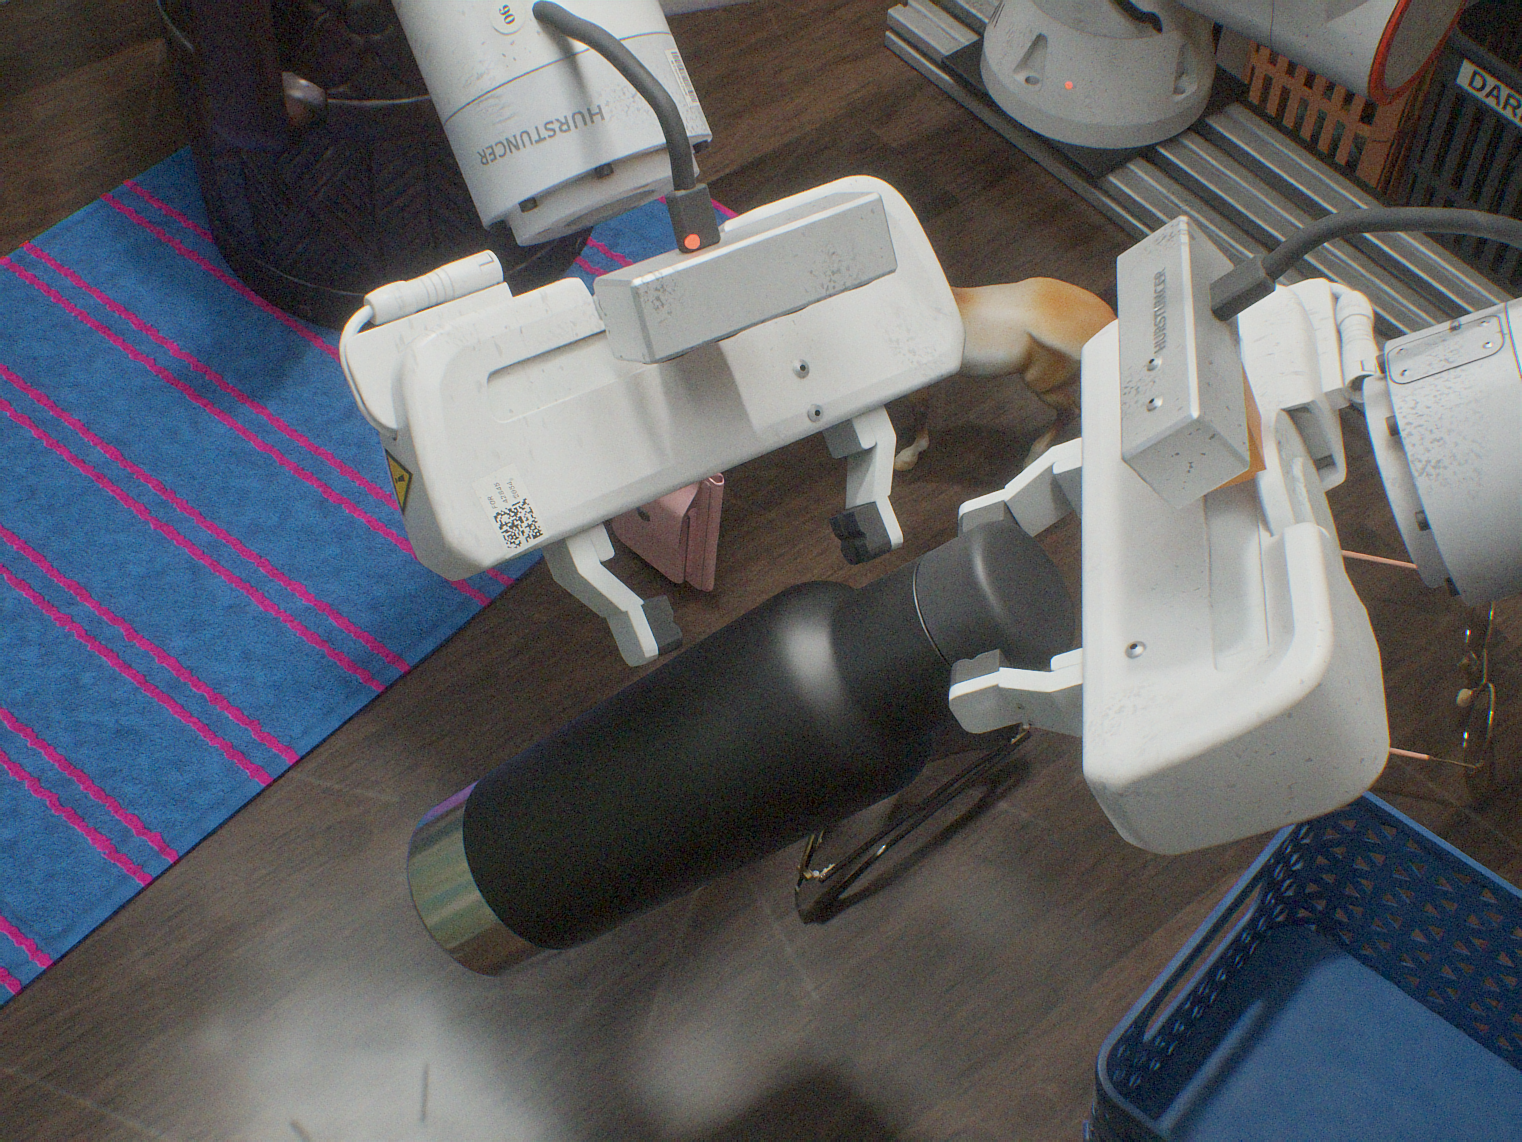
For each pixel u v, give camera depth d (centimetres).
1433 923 102.0
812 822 71.3
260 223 126.2
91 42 146.8
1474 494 59.3
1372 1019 105.2
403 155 119.7
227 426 125.7
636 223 137.6
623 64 64.3
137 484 122.8
